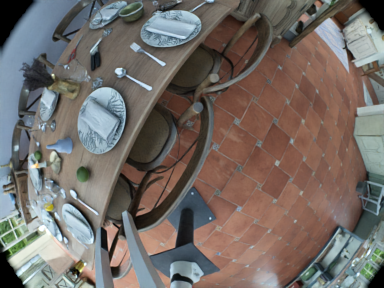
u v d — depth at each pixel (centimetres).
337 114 123.3
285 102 121.4
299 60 117.6
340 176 130.1
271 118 122.2
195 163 35.7
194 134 121.9
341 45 112.3
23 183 51.2
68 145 42.2
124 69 41.9
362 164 131.9
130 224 10.5
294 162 125.8
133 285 136.8
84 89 42.9
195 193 124.1
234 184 125.6
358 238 67.5
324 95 121.2
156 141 75.9
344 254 78.9
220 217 127.7
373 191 120.3
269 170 125.5
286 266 139.5
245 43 116.0
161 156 76.5
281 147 124.3
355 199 137.3
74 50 39.6
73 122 43.7
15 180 41.2
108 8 37.7
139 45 42.3
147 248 129.6
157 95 45.0
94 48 40.2
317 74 119.0
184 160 123.2
